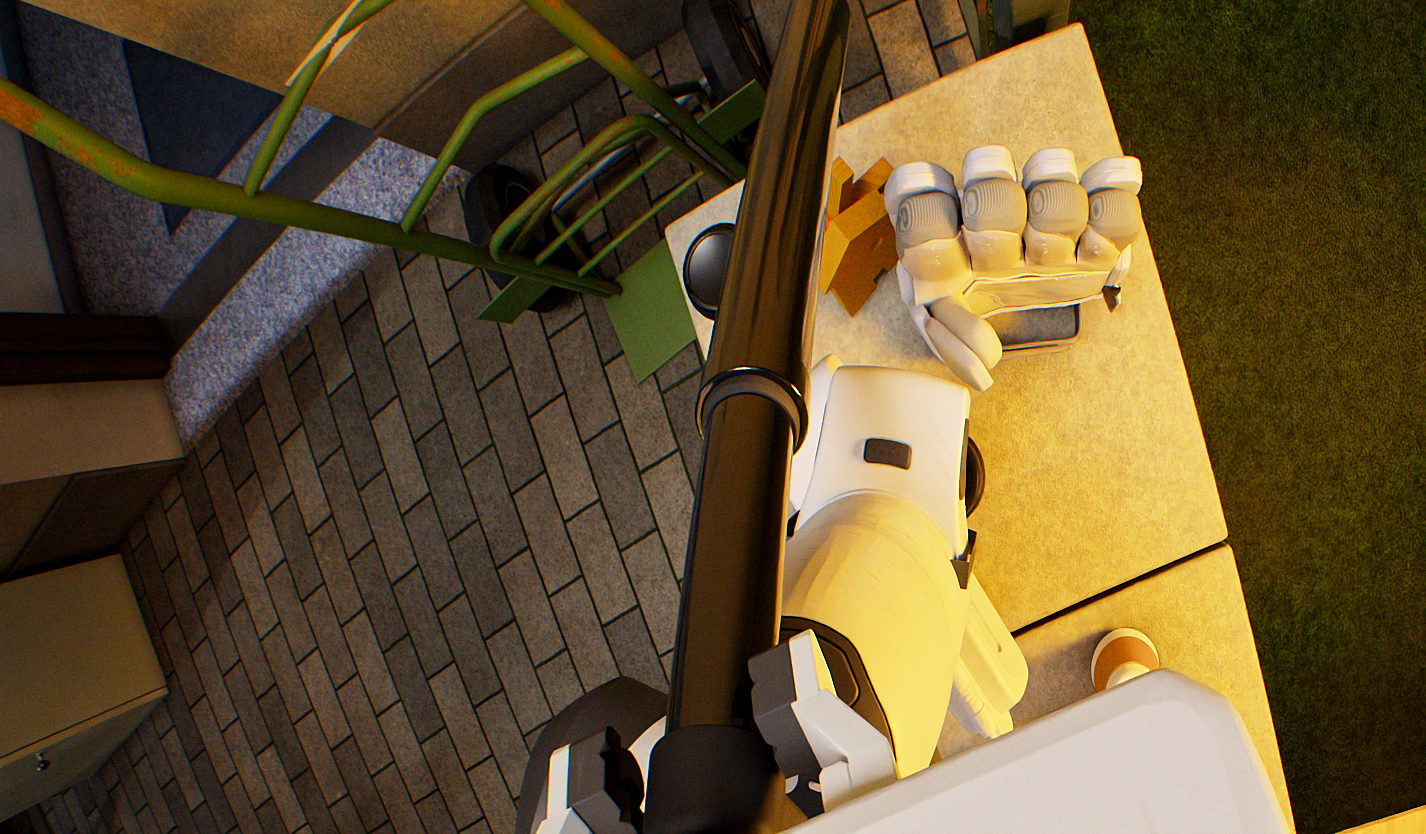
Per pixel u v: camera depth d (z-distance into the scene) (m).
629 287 1.352
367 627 1.499
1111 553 0.742
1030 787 0.126
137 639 1.409
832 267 0.542
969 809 0.125
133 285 1.202
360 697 1.543
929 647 0.268
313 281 1.274
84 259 1.158
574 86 1.196
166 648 1.463
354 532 1.438
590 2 1.013
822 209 0.248
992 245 0.396
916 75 1.283
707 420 0.200
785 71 0.269
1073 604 0.759
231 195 0.502
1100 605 0.755
